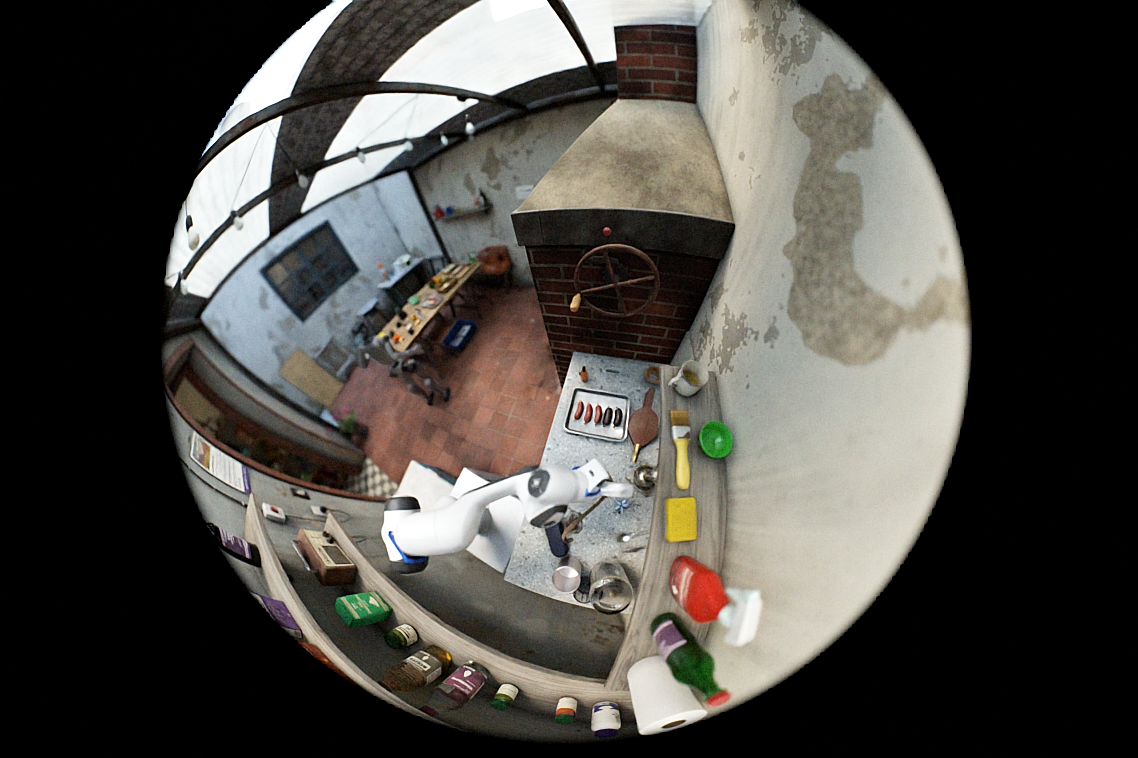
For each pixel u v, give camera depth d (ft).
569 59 3.120
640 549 1.746
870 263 0.294
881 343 0.262
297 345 5.292
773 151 0.763
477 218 8.565
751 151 1.020
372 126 5.285
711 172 1.664
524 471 1.574
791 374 0.832
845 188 0.320
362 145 5.703
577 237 2.217
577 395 3.441
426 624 0.537
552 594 1.460
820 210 0.535
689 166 1.737
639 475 2.358
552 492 1.190
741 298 1.505
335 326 7.356
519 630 1.125
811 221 0.624
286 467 2.557
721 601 0.362
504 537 2.336
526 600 1.875
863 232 0.296
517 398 6.673
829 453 0.431
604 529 2.022
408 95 4.349
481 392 6.944
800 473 0.562
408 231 9.888
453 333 8.938
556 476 1.280
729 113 1.121
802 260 0.753
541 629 1.225
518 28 2.492
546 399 6.554
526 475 1.537
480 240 9.552
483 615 1.242
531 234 2.323
